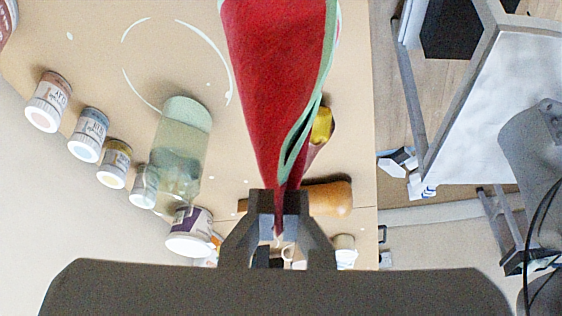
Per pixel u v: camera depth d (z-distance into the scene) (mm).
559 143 533
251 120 201
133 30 324
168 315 100
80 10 303
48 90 359
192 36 328
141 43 337
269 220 146
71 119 452
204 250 669
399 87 1422
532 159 558
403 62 1021
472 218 2171
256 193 153
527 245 426
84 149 409
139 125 456
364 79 361
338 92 380
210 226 679
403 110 1539
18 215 411
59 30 323
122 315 99
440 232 2213
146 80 382
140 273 110
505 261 1738
